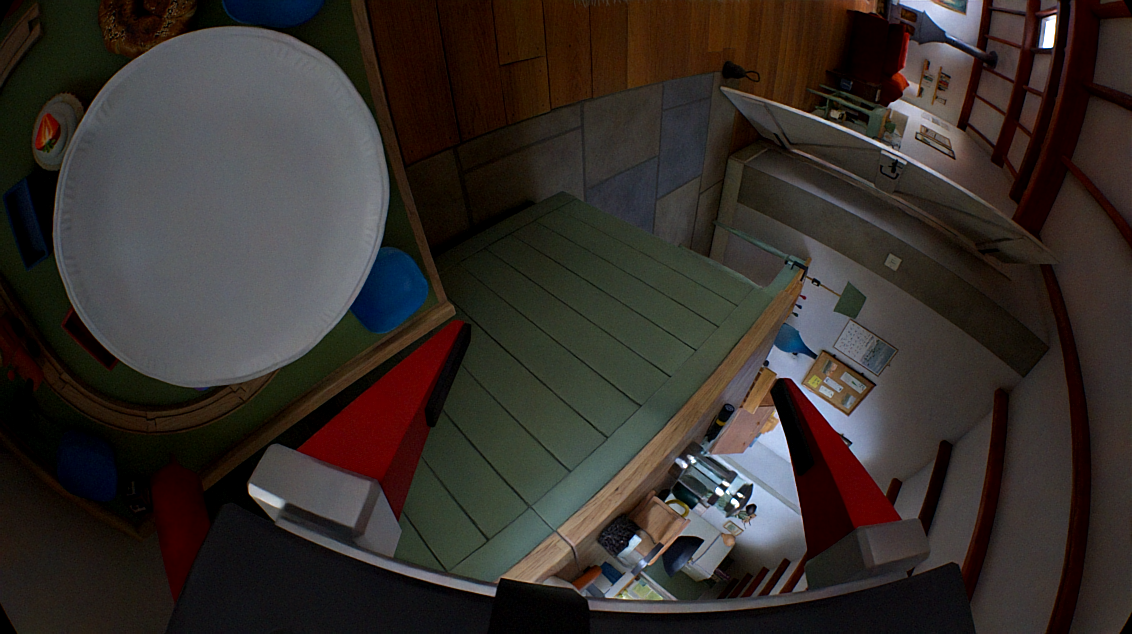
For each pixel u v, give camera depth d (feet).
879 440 7.889
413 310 1.622
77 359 0.609
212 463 1.252
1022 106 7.294
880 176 5.617
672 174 6.336
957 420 5.752
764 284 8.707
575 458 2.114
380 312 1.613
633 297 2.978
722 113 6.482
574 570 2.267
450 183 3.590
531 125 3.871
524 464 2.100
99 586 0.450
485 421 2.303
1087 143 2.253
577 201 4.012
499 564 1.689
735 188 7.854
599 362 2.573
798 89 8.767
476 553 1.729
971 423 5.435
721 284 3.034
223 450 1.283
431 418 0.272
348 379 1.626
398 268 1.594
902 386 6.780
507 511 1.908
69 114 0.292
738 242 8.664
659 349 2.619
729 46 5.506
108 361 0.673
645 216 6.411
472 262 3.386
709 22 4.828
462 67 2.972
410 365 0.287
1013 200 7.424
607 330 2.763
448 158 3.422
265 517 1.779
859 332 7.190
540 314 2.904
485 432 2.250
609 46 3.922
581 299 2.991
